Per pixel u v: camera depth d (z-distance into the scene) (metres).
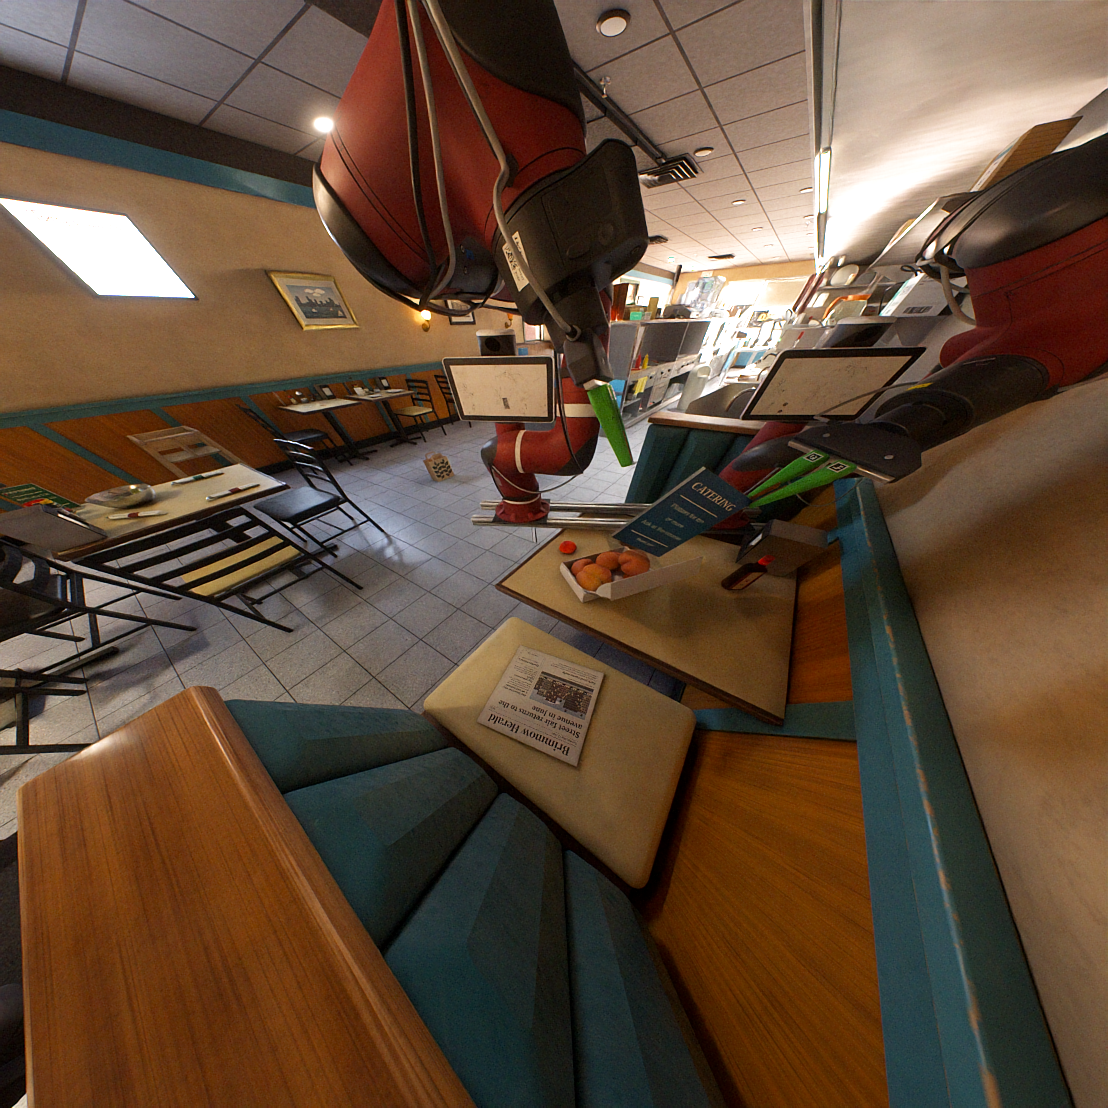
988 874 0.214
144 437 2.160
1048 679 0.252
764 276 7.147
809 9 0.602
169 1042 0.142
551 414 0.639
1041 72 0.787
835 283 3.741
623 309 2.593
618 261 0.197
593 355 0.198
